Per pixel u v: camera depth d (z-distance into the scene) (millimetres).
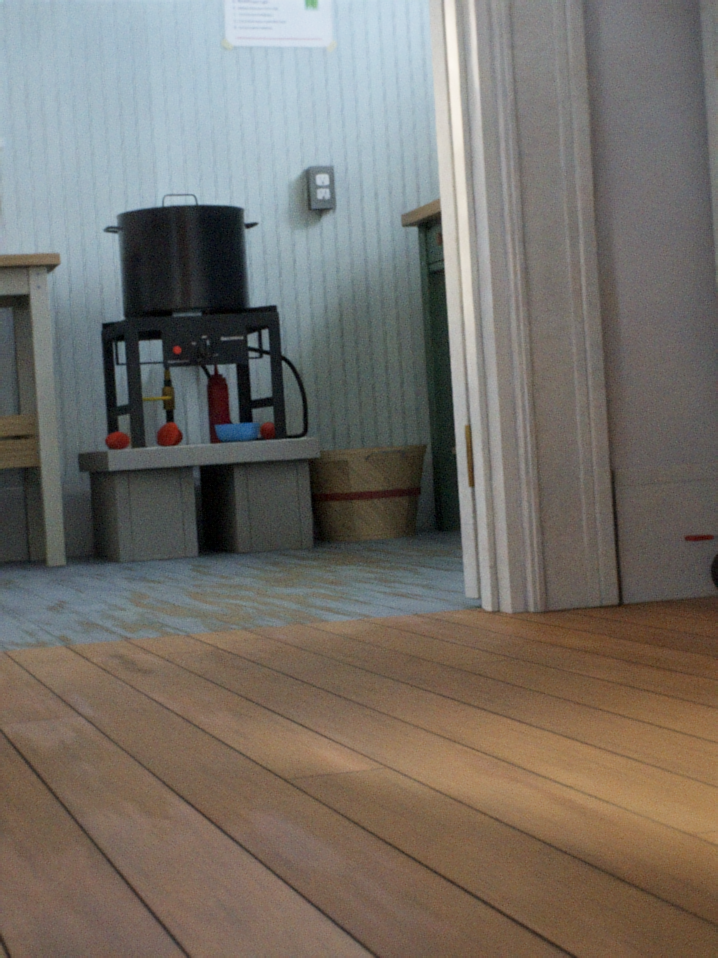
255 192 5236
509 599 2675
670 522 2720
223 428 4708
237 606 3093
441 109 2804
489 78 2662
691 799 1272
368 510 4933
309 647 2390
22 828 1318
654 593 2713
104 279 5120
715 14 2653
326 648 2366
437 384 5161
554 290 2669
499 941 946
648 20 2728
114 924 1030
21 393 4972
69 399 5094
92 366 5111
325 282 5291
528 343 2653
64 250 5090
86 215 5107
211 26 5201
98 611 3170
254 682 2065
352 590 3278
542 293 2664
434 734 1622
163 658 2369
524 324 2651
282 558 4366
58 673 2274
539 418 2663
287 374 5261
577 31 2666
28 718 1888
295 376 4756
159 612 3071
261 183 5240
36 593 3707
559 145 2671
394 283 5347
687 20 2745
